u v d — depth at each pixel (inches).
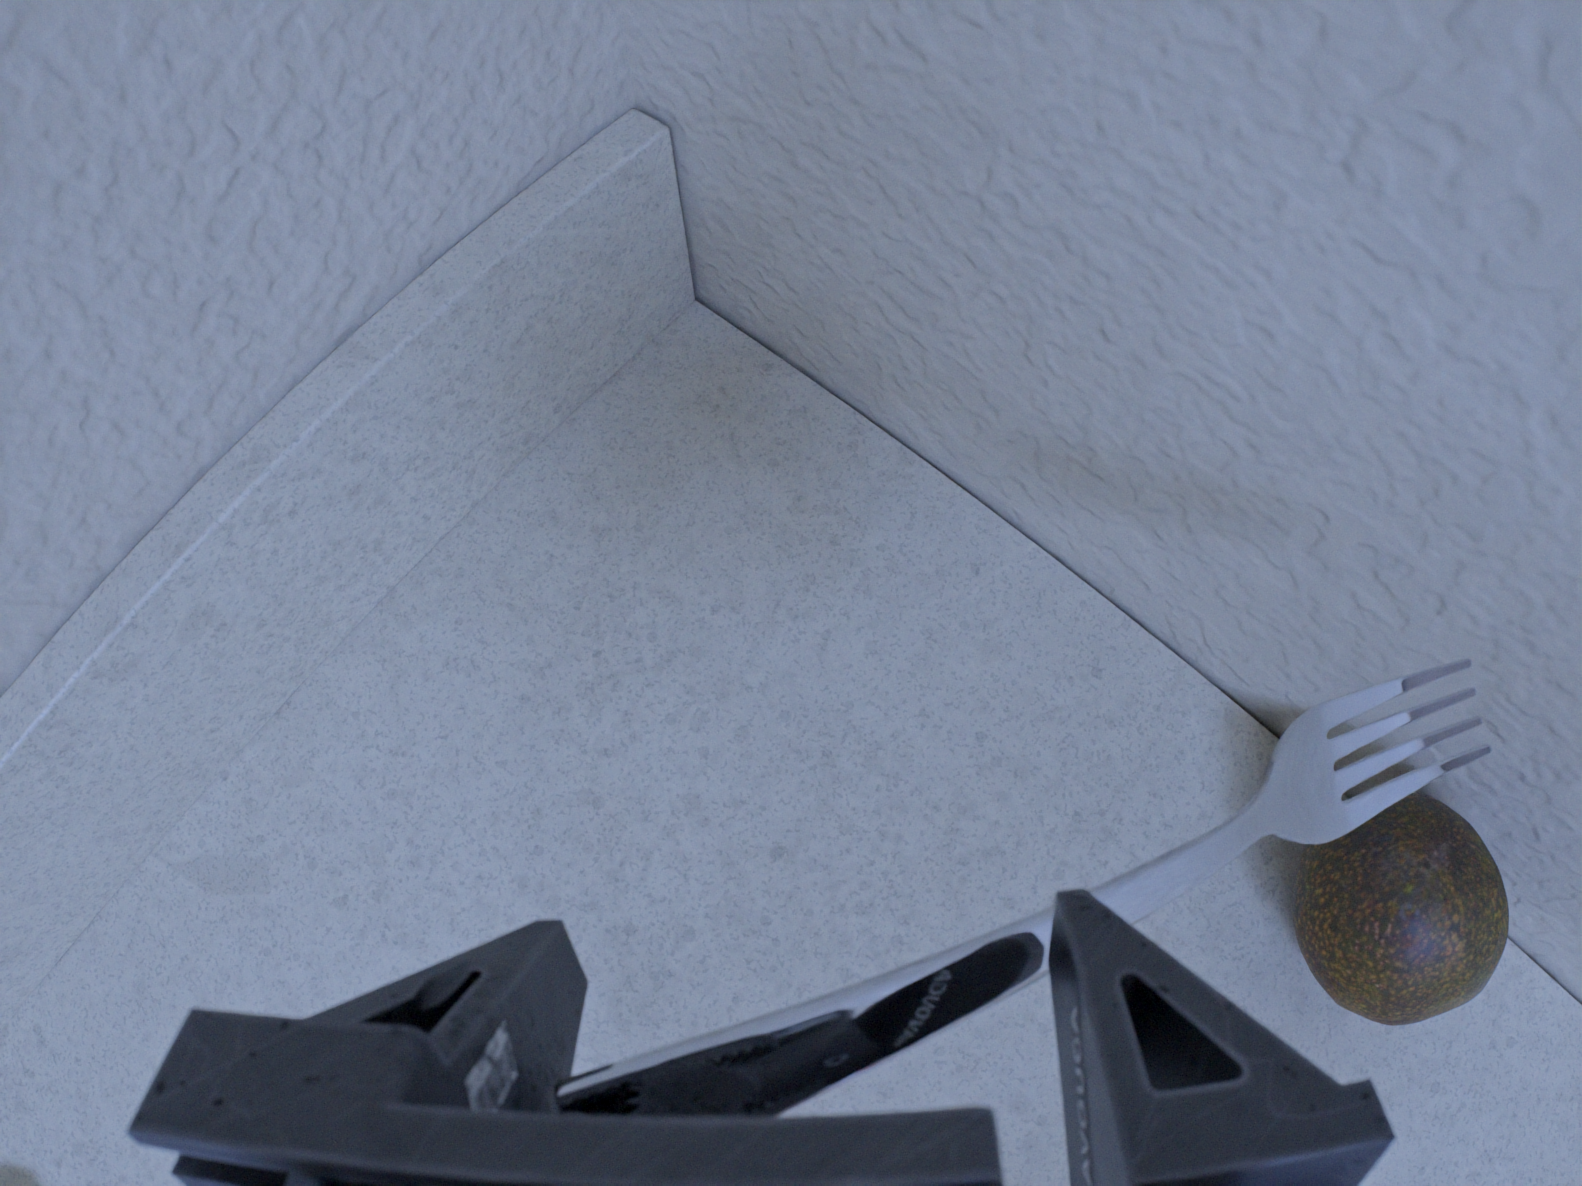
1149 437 10.20
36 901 10.81
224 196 8.17
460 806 12.75
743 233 13.07
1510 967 11.14
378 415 11.18
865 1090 11.25
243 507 10.18
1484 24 4.35
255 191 8.44
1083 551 13.17
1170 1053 4.15
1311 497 8.87
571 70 10.78
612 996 11.79
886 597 13.60
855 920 12.04
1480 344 6.07
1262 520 9.74
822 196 11.08
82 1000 11.78
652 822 12.60
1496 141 4.85
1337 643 10.22
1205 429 9.38
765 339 15.23
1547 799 8.93
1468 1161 10.22
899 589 13.63
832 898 12.15
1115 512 11.84
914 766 12.73
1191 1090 3.60
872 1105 11.17
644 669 13.36
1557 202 4.80
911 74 8.42
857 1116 2.84
